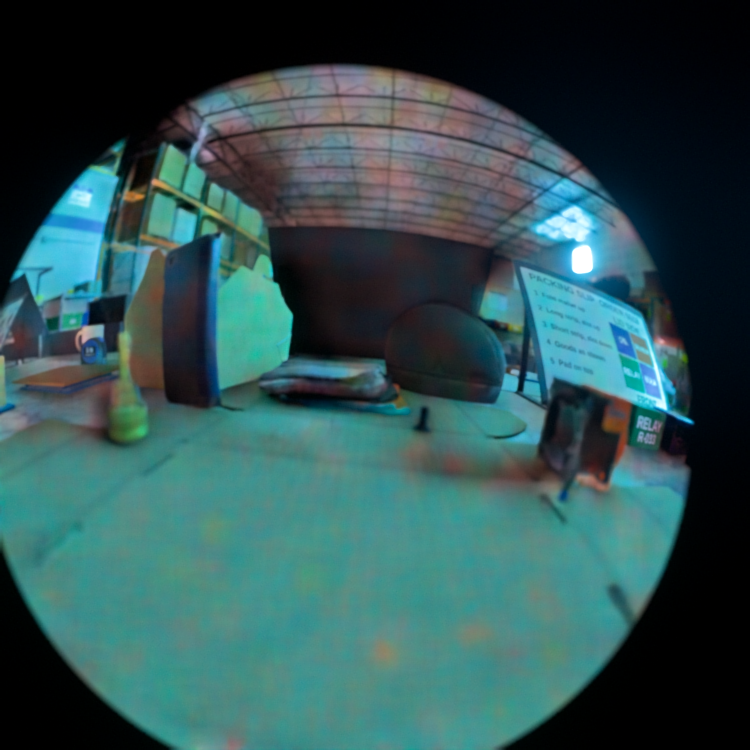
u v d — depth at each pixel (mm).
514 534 133
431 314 409
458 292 613
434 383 421
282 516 142
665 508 136
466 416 348
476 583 103
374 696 60
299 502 155
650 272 6401
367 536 132
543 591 93
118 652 56
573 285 518
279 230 560
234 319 367
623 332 479
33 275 2215
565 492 160
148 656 60
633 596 74
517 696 52
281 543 123
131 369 382
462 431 290
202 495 150
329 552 121
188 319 272
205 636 73
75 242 2803
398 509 155
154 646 64
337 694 61
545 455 221
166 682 54
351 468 197
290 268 628
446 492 174
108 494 134
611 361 457
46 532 91
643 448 298
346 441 242
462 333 395
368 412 326
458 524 143
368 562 116
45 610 55
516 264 533
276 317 460
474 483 186
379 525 141
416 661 72
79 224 2717
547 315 491
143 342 356
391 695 60
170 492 148
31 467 136
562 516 146
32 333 873
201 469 176
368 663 72
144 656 59
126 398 192
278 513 144
